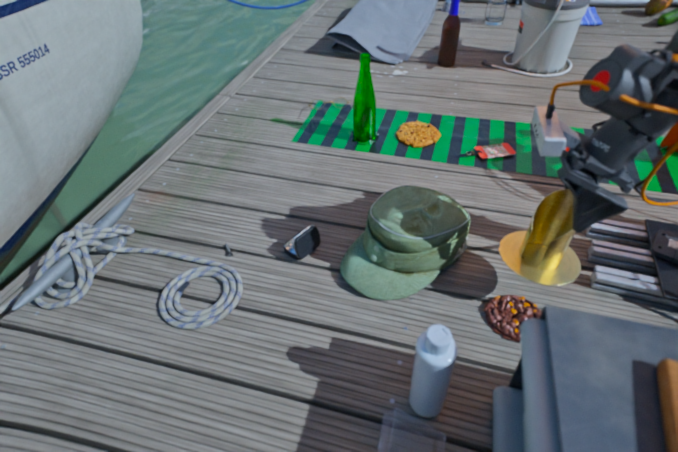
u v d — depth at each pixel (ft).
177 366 2.268
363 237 2.790
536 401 1.413
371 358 2.253
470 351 2.277
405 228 2.408
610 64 1.642
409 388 2.134
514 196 3.206
